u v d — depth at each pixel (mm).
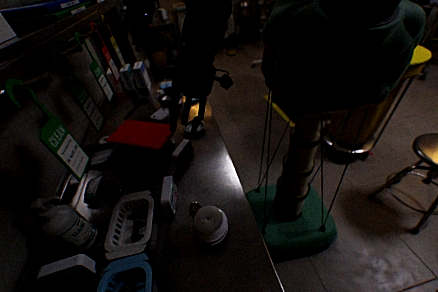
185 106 470
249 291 427
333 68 483
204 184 651
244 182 1672
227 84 458
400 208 1375
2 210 427
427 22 3175
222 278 449
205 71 365
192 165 720
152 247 517
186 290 439
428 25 3171
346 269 1144
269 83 695
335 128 1642
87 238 512
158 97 1060
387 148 1792
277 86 629
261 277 443
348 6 400
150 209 550
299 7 527
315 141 817
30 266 444
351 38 423
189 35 350
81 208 629
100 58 1170
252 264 464
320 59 473
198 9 312
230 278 448
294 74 529
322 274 1138
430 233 1240
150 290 409
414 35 466
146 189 660
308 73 496
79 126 791
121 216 594
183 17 3871
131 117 1013
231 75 3331
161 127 765
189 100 463
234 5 4409
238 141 2068
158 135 729
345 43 433
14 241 436
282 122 2233
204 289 437
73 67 851
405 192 1460
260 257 473
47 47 314
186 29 352
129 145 714
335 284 1098
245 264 466
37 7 410
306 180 979
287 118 2278
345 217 1367
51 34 343
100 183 700
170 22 2894
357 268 1142
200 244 493
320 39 446
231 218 554
